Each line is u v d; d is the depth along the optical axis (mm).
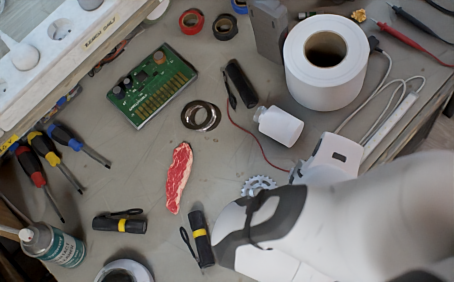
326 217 452
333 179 619
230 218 639
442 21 1032
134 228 949
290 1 1111
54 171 1051
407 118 968
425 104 974
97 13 745
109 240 975
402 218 345
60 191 1032
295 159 974
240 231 587
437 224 334
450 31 1021
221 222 656
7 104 714
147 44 1131
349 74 905
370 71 1017
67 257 910
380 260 375
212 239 669
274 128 951
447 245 332
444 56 1003
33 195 1038
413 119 967
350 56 918
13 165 1072
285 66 956
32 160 1043
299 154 977
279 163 977
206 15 1134
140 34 1145
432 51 1011
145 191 1001
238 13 1120
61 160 1058
